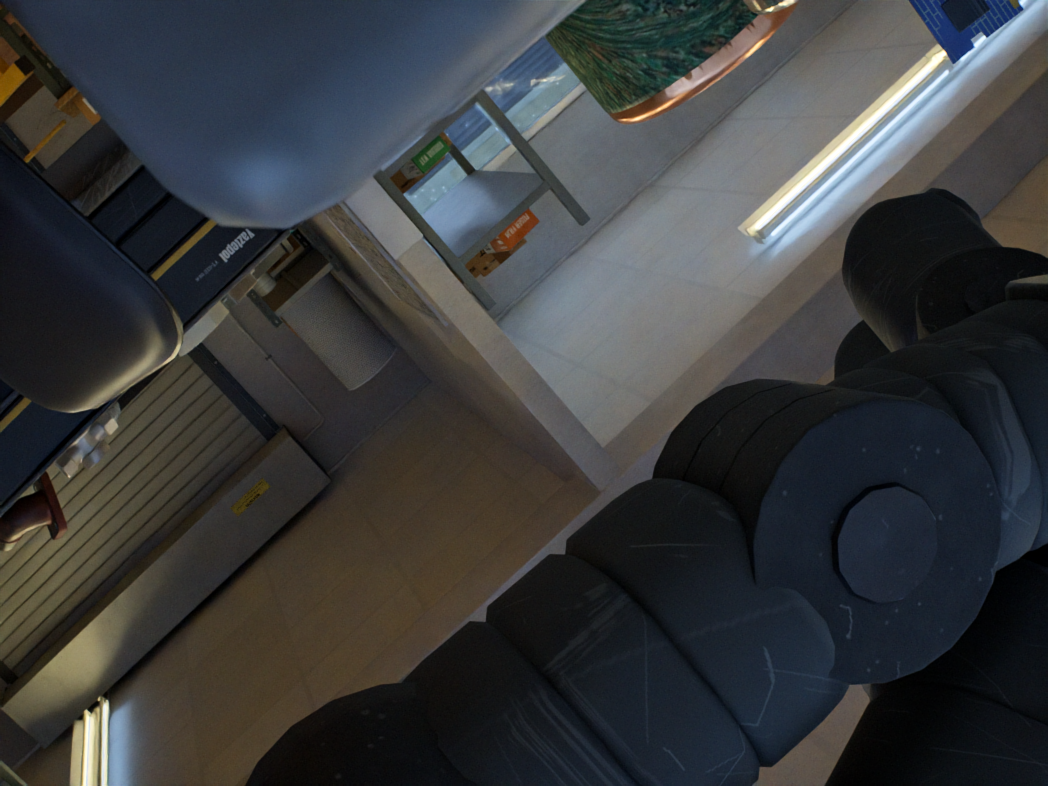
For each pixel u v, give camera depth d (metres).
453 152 5.471
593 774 0.097
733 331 4.992
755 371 4.759
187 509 7.801
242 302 7.734
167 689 7.031
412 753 0.097
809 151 6.752
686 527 0.102
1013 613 0.120
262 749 5.598
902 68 6.785
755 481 0.102
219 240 1.852
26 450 1.775
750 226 6.138
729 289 6.058
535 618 0.103
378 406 8.042
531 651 0.101
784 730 0.102
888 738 0.116
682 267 6.692
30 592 7.640
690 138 8.248
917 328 0.153
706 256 6.584
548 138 8.026
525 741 0.097
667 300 6.478
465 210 4.996
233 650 6.799
